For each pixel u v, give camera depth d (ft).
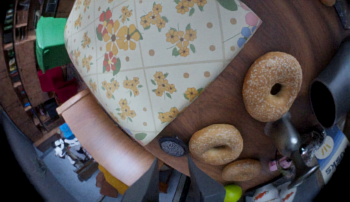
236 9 0.311
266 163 0.447
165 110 0.506
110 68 0.534
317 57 0.224
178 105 0.480
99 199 5.003
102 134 0.851
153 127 0.521
